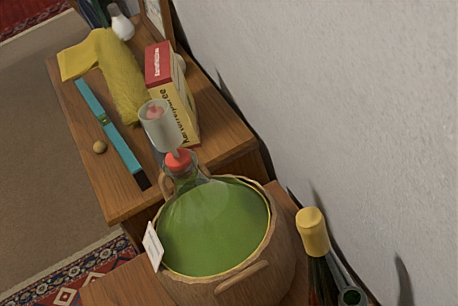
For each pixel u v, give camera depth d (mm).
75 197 2398
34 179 2555
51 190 2471
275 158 1156
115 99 1303
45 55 3310
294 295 971
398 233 696
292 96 821
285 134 975
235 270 853
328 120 726
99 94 1407
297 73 746
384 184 655
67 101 1424
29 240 2296
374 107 572
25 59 3343
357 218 827
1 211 2466
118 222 1114
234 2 854
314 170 916
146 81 1062
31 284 2126
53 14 3644
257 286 881
